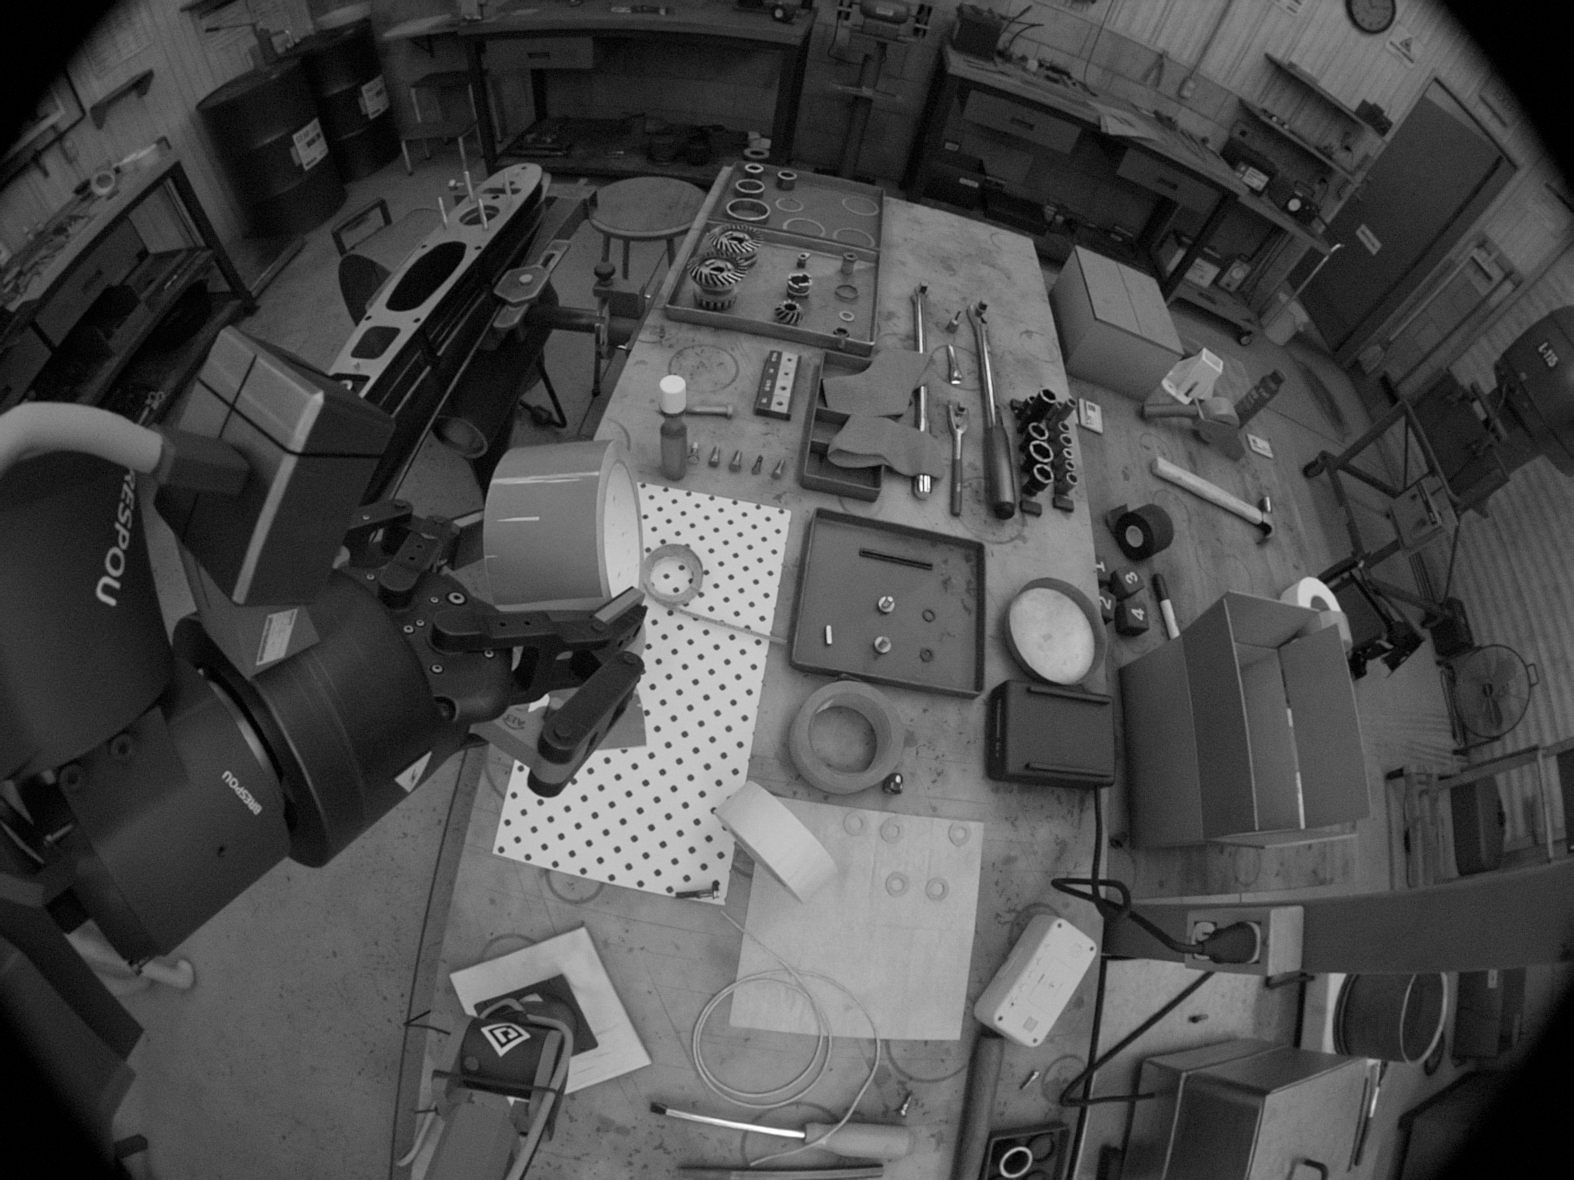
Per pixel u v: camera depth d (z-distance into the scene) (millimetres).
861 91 2119
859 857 570
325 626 121
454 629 168
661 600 649
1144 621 815
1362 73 1393
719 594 675
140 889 65
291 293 2022
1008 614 682
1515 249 1450
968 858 581
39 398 1083
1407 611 2101
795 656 652
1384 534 2313
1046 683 661
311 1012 1010
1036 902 566
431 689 155
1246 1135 301
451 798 1326
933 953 534
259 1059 907
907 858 575
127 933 62
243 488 79
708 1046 472
